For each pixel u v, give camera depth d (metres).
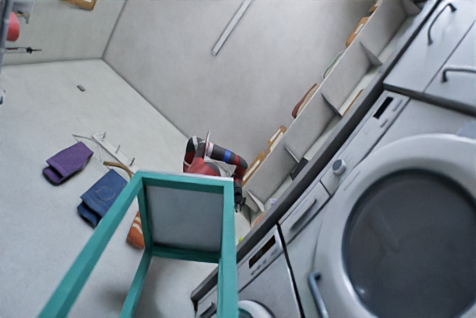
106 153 1.187
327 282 0.416
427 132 0.394
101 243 0.381
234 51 1.984
